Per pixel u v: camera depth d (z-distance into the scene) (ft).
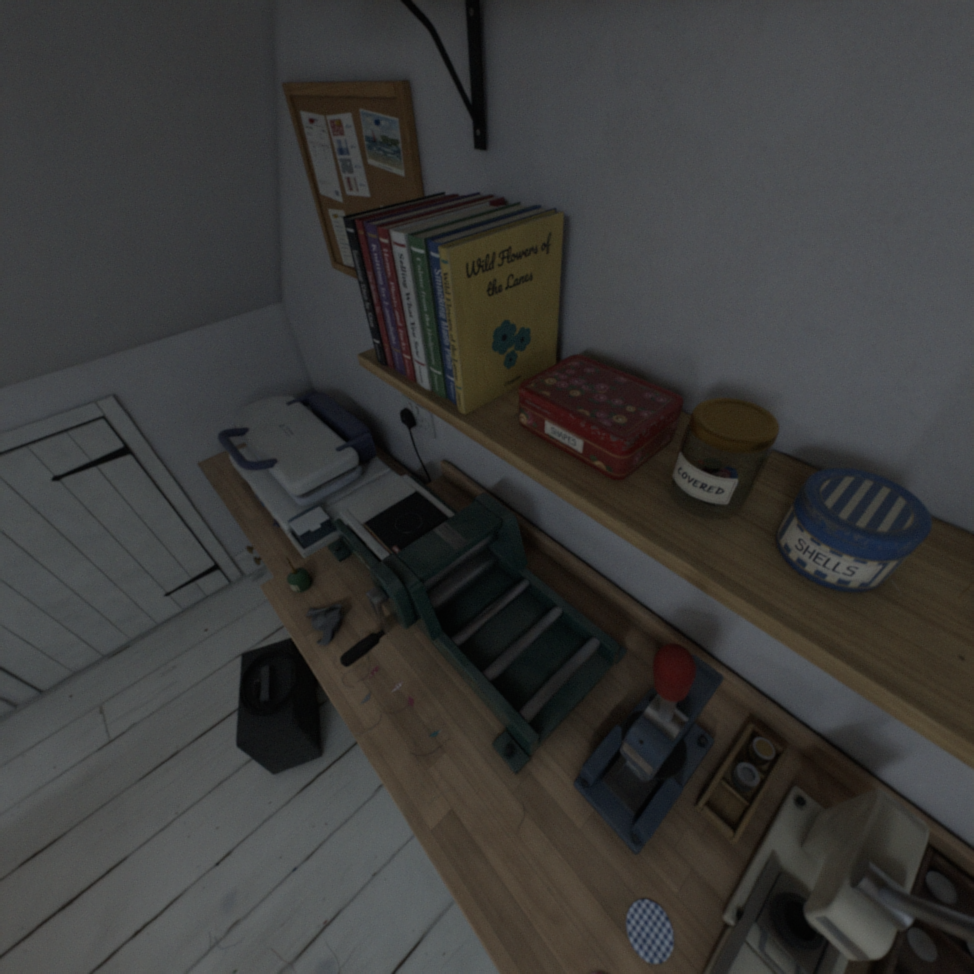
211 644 6.241
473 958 3.959
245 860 4.529
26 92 2.574
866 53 1.172
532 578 3.090
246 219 4.167
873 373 1.479
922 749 2.019
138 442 5.205
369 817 4.720
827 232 1.393
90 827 4.807
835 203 1.348
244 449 5.109
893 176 1.238
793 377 1.660
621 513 1.605
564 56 1.714
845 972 1.910
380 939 4.074
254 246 4.508
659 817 2.140
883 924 1.506
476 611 3.092
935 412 1.412
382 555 3.207
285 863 4.493
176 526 5.965
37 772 5.219
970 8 1.034
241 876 4.443
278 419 4.865
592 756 2.335
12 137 2.712
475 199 2.150
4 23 2.309
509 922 2.059
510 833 2.287
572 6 1.615
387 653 3.011
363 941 4.072
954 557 1.405
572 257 2.114
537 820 2.320
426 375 2.224
